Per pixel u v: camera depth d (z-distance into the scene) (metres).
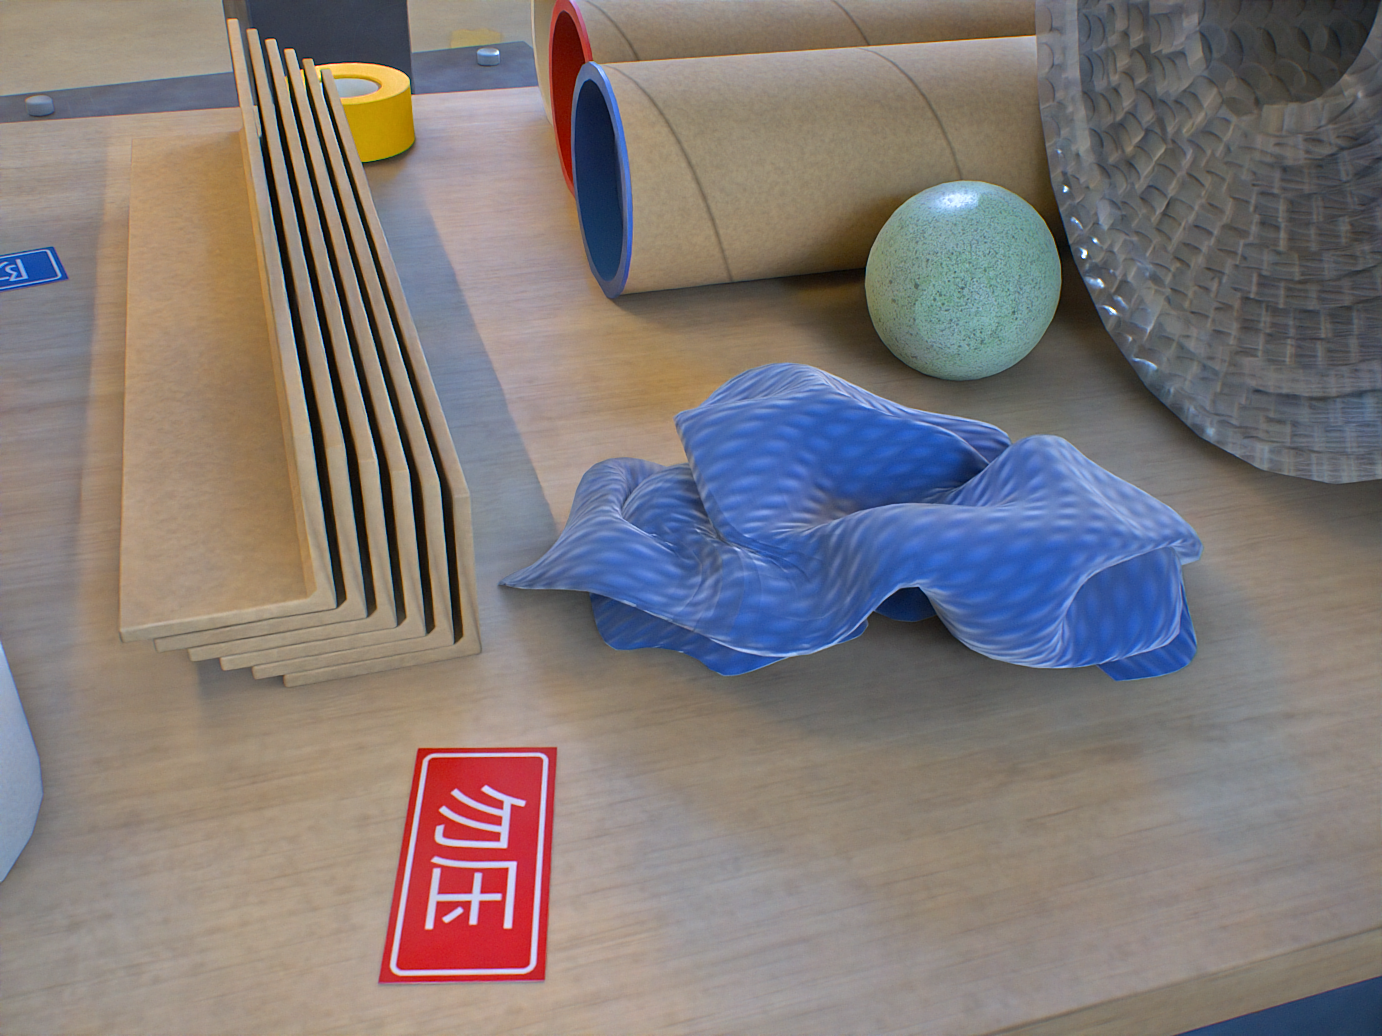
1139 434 0.418
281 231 0.417
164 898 0.266
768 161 0.445
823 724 0.311
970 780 0.298
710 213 0.446
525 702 0.314
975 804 0.293
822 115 0.451
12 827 0.270
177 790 0.289
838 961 0.259
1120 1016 0.258
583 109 0.483
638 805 0.290
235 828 0.281
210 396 0.372
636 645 0.328
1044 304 0.410
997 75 0.471
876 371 0.444
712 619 0.299
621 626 0.334
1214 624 0.345
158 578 0.308
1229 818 0.292
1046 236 0.413
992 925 0.267
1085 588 0.323
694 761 0.300
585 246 0.500
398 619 0.317
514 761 0.298
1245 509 0.387
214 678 0.317
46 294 0.470
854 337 0.463
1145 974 0.259
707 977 0.256
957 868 0.279
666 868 0.276
